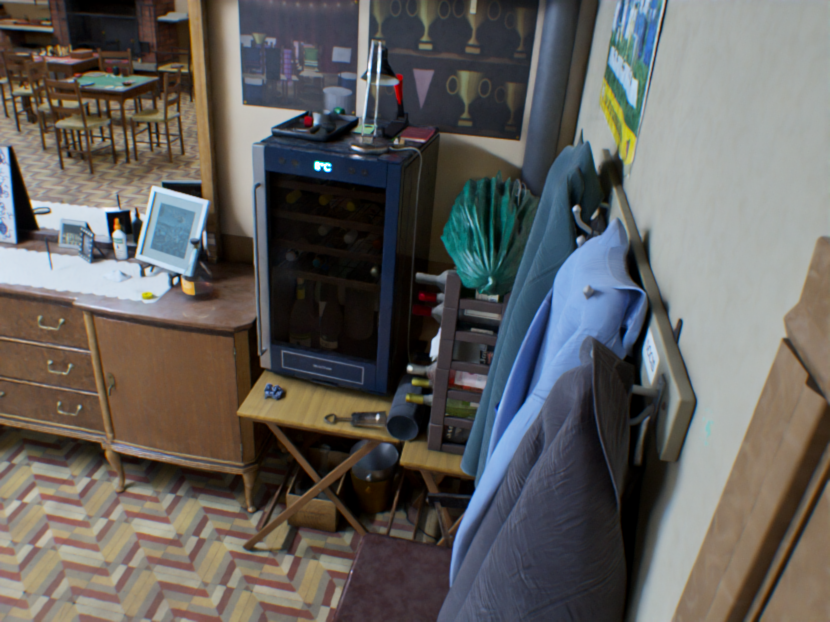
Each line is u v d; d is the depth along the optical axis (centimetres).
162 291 257.1
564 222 121.1
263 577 257.9
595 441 69.2
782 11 55.1
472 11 226.0
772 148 53.6
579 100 233.7
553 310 102.6
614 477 67.1
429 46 233.9
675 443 66.0
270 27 239.9
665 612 63.7
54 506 281.5
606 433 67.4
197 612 242.3
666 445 66.3
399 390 230.5
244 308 250.0
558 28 212.6
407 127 234.4
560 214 121.6
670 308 78.2
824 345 37.5
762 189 54.6
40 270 265.9
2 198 280.5
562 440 70.4
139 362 254.8
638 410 86.7
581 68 228.8
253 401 234.9
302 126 224.6
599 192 122.0
